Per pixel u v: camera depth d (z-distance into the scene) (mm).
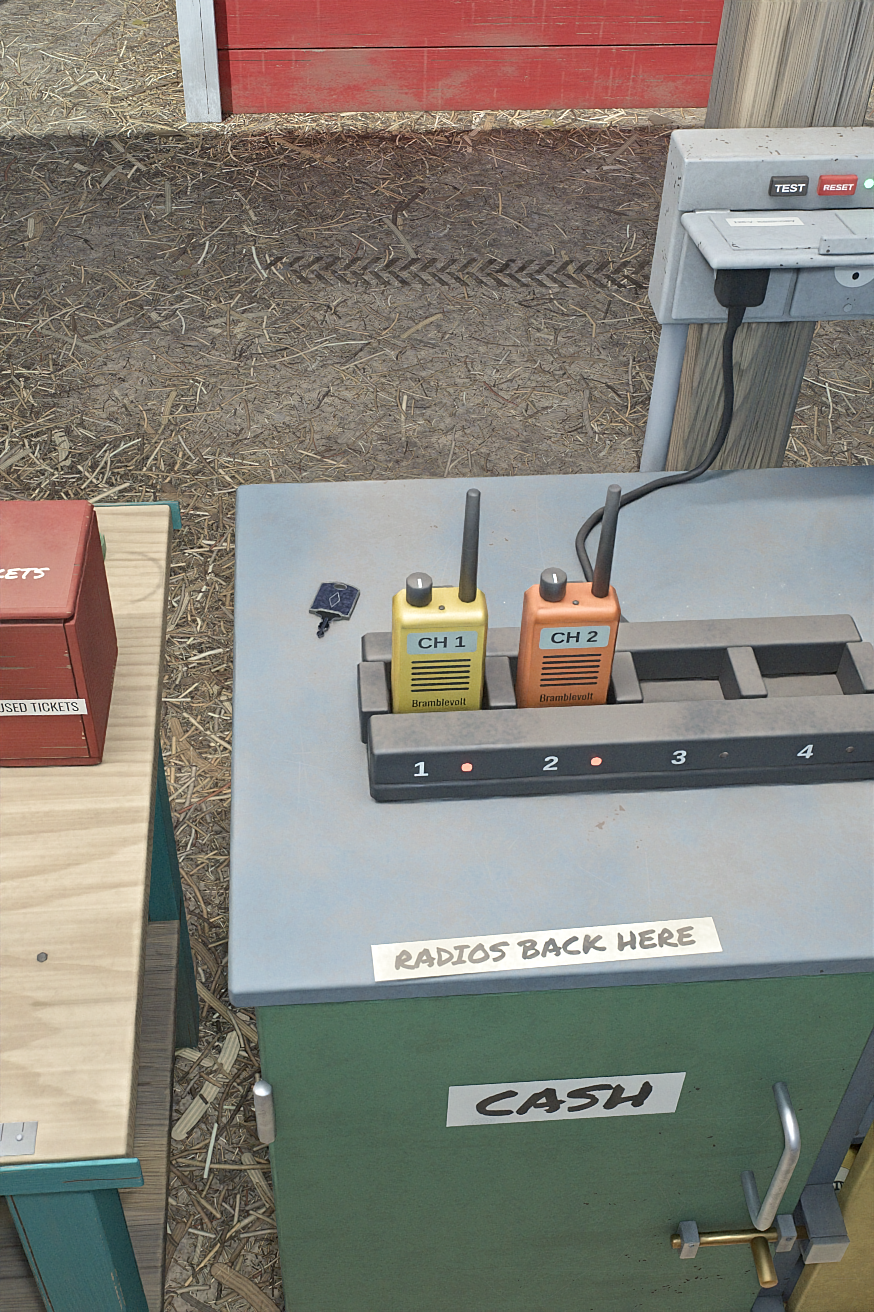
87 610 1082
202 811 2138
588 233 3409
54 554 1067
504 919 858
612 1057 910
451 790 915
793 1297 1217
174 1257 1667
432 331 3089
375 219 3436
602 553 857
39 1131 917
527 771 908
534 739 896
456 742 893
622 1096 943
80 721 1099
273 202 3485
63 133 3726
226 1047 1861
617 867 887
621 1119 965
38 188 3511
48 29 4206
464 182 3580
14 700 1080
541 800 924
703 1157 1011
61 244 3320
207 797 2157
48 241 3328
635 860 891
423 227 3413
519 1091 928
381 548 1098
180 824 2120
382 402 2897
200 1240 1682
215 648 2384
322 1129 943
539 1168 1003
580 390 2942
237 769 937
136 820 1098
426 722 904
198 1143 1767
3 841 1081
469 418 2864
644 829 909
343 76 3783
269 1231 1691
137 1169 911
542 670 903
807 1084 952
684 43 3795
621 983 844
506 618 1045
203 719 2270
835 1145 1058
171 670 2346
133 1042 966
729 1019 890
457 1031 875
